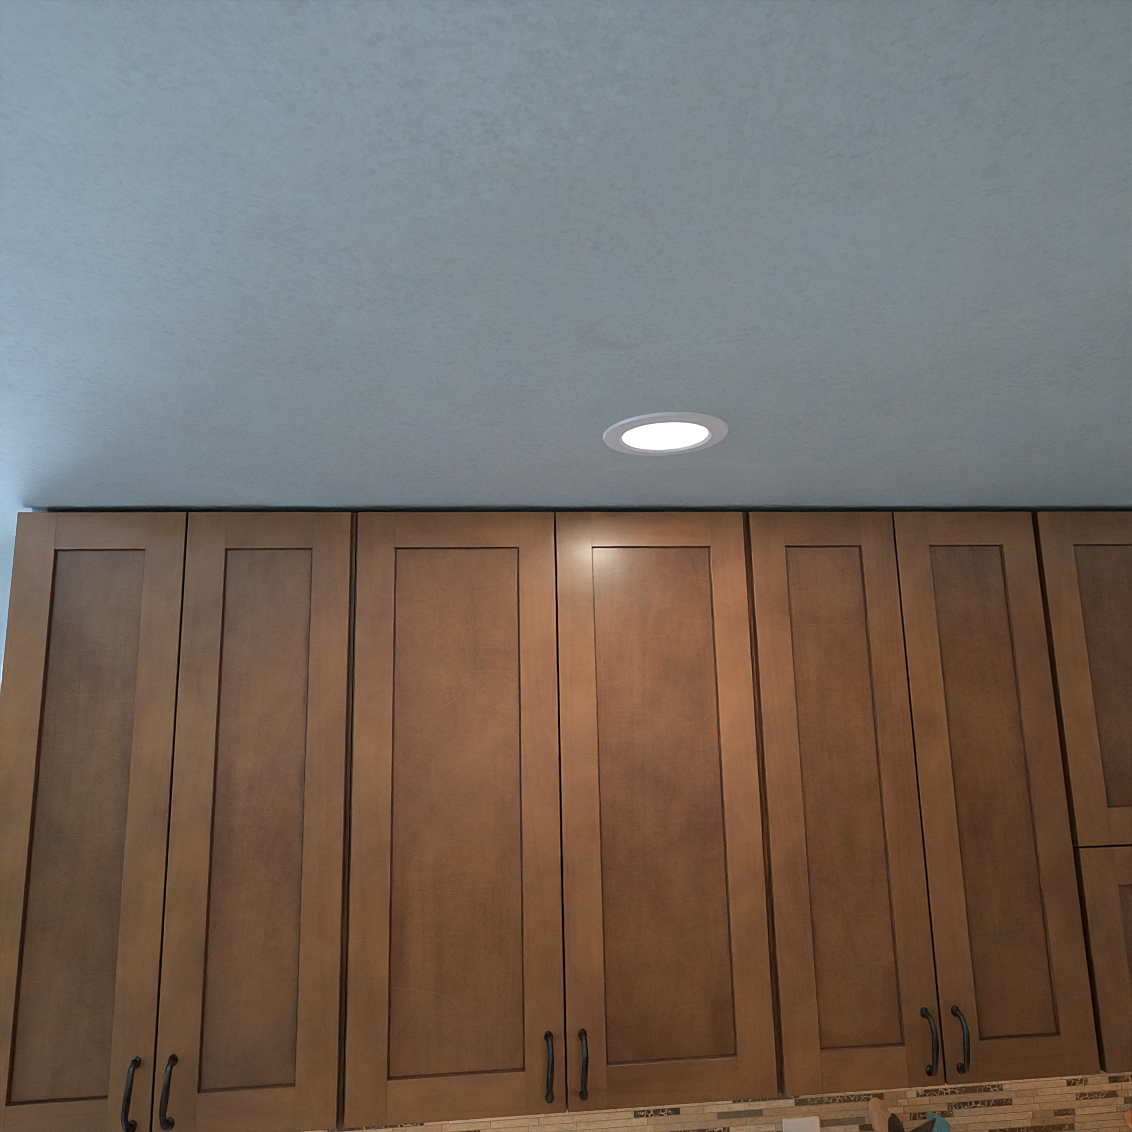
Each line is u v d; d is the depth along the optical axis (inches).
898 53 18.38
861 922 57.29
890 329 32.37
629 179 22.63
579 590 59.20
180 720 55.08
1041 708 60.94
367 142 20.90
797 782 58.27
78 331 30.95
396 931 54.34
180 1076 51.39
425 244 25.61
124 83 18.74
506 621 58.63
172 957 52.52
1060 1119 67.99
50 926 52.45
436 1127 63.51
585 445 46.29
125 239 24.96
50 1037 51.36
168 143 20.77
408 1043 53.23
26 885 52.60
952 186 23.28
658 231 25.19
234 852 54.25
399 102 19.53
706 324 31.57
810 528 61.71
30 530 56.31
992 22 17.59
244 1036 52.40
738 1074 54.51
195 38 17.53
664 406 40.37
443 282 27.95
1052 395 40.08
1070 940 58.14
